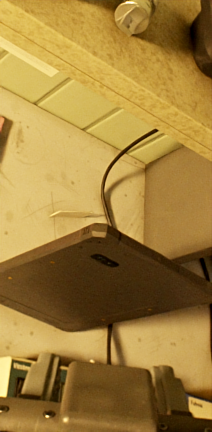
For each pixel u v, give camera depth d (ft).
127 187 2.761
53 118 2.610
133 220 2.683
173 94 1.402
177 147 2.807
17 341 1.969
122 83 1.307
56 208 2.374
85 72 1.284
